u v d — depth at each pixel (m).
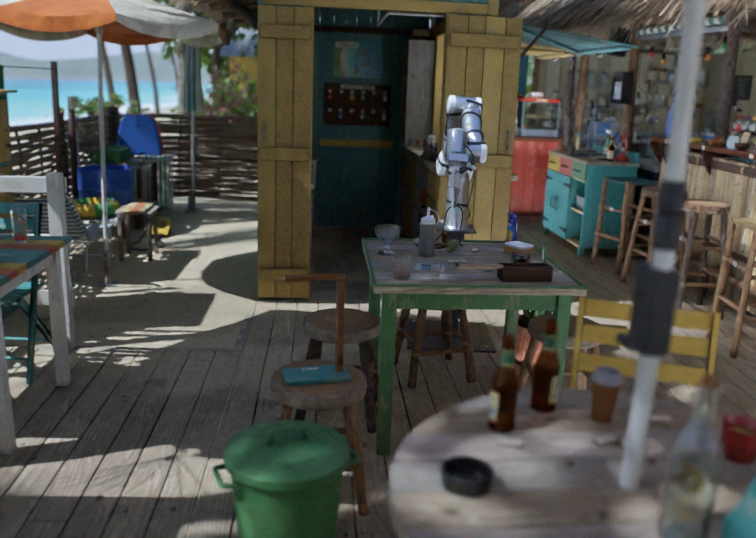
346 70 7.090
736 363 4.019
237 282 5.282
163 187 7.861
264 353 3.918
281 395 2.388
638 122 10.618
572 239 6.872
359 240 6.892
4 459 2.691
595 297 5.263
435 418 1.647
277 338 4.157
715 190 5.401
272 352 3.937
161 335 4.127
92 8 3.963
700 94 10.589
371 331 3.034
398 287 2.659
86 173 6.406
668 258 1.245
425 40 6.716
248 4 5.633
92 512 2.393
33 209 3.419
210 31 4.343
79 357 3.736
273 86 4.504
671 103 10.424
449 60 4.562
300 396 2.351
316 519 1.980
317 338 3.003
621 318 2.141
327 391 2.382
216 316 4.512
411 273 2.856
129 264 5.672
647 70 10.432
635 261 6.482
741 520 1.130
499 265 2.803
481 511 1.281
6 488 2.498
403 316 3.745
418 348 3.527
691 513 1.147
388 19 7.002
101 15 3.843
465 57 4.563
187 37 4.229
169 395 3.348
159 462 2.742
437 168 4.055
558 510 1.291
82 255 5.858
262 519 1.949
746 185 4.993
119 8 4.013
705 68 10.496
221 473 2.686
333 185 7.370
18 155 5.523
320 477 1.920
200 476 2.659
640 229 6.661
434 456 1.473
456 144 3.388
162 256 5.962
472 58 4.566
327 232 7.206
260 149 4.576
